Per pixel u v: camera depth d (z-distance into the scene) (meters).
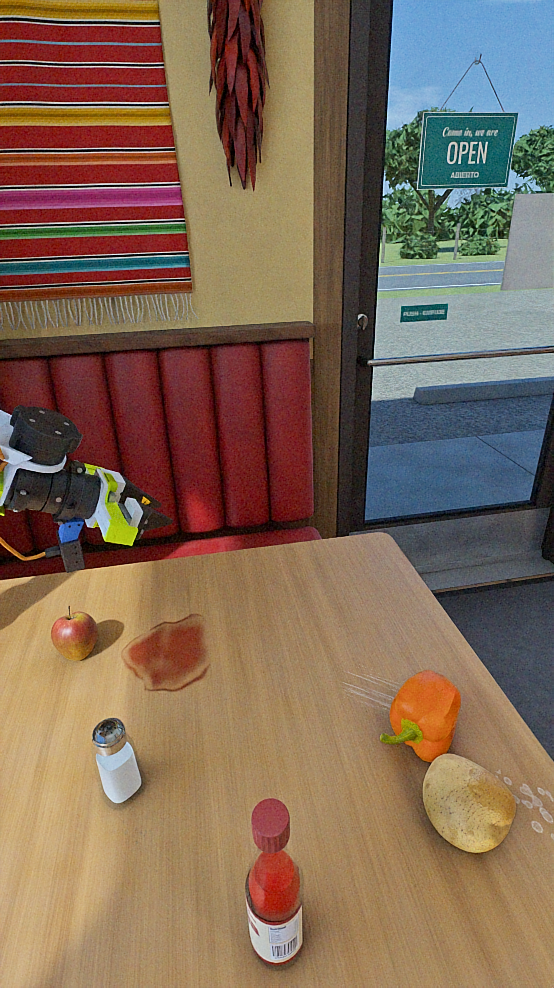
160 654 0.716
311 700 0.639
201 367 1.354
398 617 0.769
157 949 0.421
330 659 0.698
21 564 1.431
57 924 0.438
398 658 0.696
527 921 0.430
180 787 0.544
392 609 0.785
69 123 1.151
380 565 0.888
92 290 1.306
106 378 1.340
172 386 1.352
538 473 1.983
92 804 0.530
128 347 1.295
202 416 1.391
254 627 0.759
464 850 0.465
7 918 0.444
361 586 0.838
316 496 1.708
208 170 1.246
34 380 1.290
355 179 1.303
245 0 1.054
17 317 1.314
